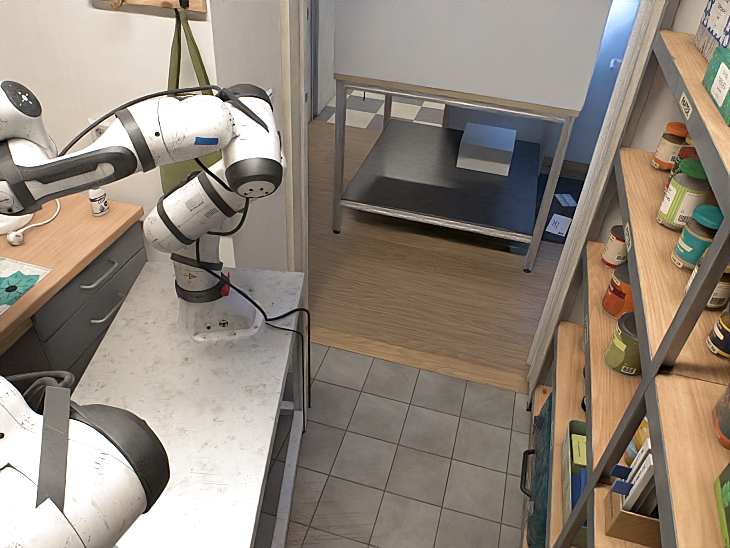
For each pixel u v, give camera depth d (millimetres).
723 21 1154
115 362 1398
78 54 1501
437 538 1846
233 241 1743
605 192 1705
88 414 485
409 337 2575
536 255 3131
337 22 2493
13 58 1565
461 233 3260
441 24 2383
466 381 2389
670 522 726
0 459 438
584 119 3734
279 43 1752
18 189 902
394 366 2432
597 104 3656
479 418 2239
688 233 1117
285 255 2239
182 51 1414
